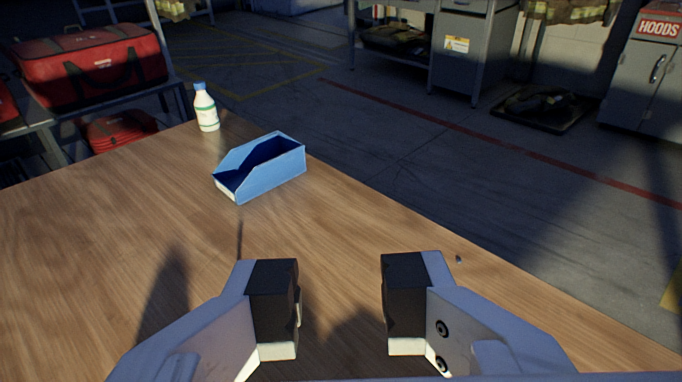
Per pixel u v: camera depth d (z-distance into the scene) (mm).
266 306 84
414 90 3466
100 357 587
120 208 871
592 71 3129
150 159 1034
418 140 2764
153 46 2412
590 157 2509
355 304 643
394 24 3798
